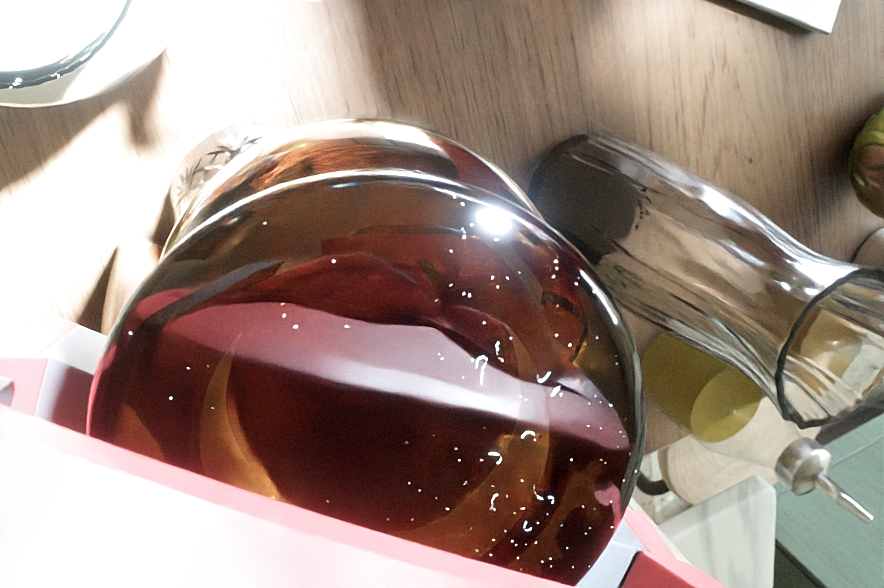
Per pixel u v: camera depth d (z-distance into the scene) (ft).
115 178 1.166
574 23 1.330
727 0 1.416
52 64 0.719
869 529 4.850
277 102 1.211
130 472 0.166
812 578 4.672
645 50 1.399
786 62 1.520
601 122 1.427
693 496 3.456
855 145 1.593
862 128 1.665
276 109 1.214
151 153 1.172
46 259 1.174
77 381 0.278
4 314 1.182
